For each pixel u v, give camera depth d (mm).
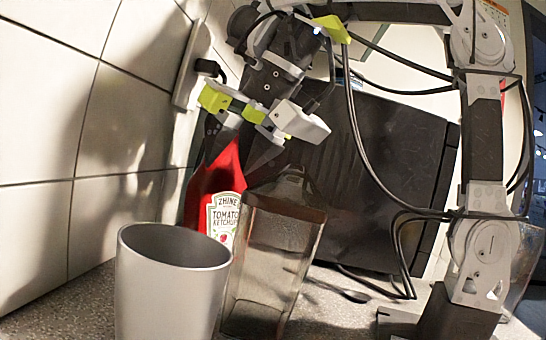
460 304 230
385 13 314
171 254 214
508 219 216
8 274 151
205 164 375
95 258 279
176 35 341
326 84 475
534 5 861
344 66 371
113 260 319
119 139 286
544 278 3499
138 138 325
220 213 384
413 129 462
